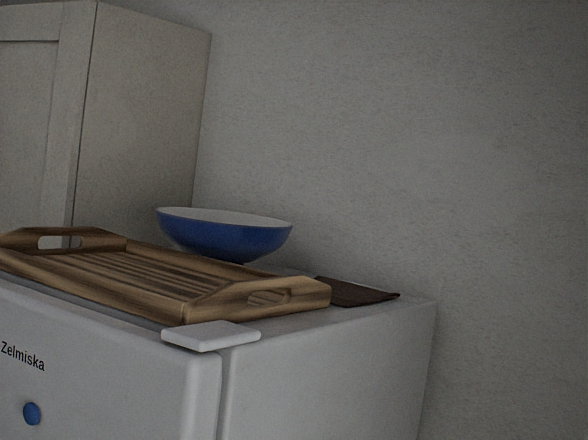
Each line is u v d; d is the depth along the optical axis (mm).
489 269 1225
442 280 1271
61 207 1316
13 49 1419
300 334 902
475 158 1240
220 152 1542
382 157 1337
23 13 1392
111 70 1350
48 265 967
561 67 1159
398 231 1318
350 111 1374
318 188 1411
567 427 1146
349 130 1375
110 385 814
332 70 1396
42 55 1367
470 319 1242
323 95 1406
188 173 1560
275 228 1241
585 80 1138
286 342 878
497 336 1215
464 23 1251
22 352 902
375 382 1088
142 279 1069
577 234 1144
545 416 1166
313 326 942
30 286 995
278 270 1359
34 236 1134
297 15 1440
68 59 1312
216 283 1113
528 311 1187
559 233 1160
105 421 819
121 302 890
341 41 1385
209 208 1557
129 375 797
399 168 1318
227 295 881
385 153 1334
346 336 995
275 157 1466
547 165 1172
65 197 1310
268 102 1476
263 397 855
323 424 979
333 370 980
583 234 1139
